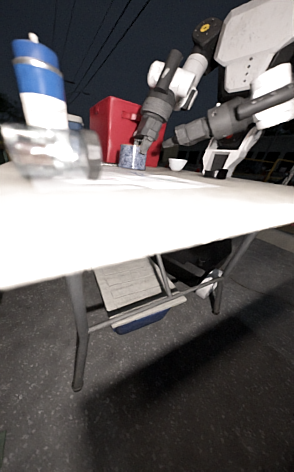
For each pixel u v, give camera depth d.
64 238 0.084
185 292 0.536
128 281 0.663
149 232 0.110
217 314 0.745
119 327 0.570
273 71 0.304
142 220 0.107
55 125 0.281
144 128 0.466
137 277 0.686
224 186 0.322
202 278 0.820
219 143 0.772
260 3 0.452
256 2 0.462
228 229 0.159
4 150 1.060
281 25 0.444
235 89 0.588
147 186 0.231
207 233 0.145
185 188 0.251
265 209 0.175
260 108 0.320
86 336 0.390
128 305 0.552
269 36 0.468
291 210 0.207
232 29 0.508
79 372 0.440
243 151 0.695
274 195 0.265
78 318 0.332
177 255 0.916
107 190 0.184
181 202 0.161
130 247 0.110
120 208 0.124
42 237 0.079
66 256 0.091
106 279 0.662
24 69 0.234
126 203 0.139
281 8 0.431
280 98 0.300
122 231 0.099
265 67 0.514
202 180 0.400
